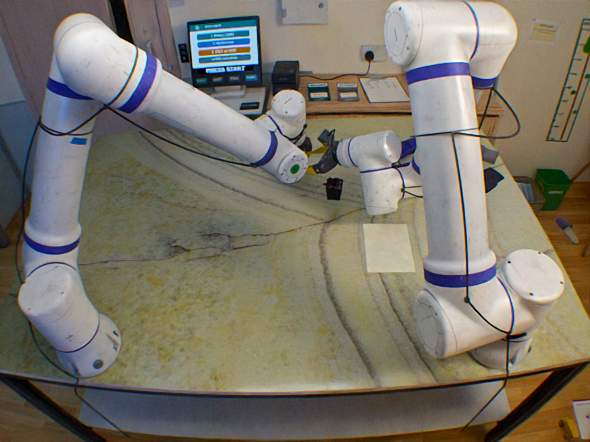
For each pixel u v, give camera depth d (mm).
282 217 1389
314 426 1477
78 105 770
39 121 787
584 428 1505
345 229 1331
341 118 1867
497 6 698
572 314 1018
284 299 1139
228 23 1897
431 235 793
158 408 1543
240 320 1093
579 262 2259
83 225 1411
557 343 957
